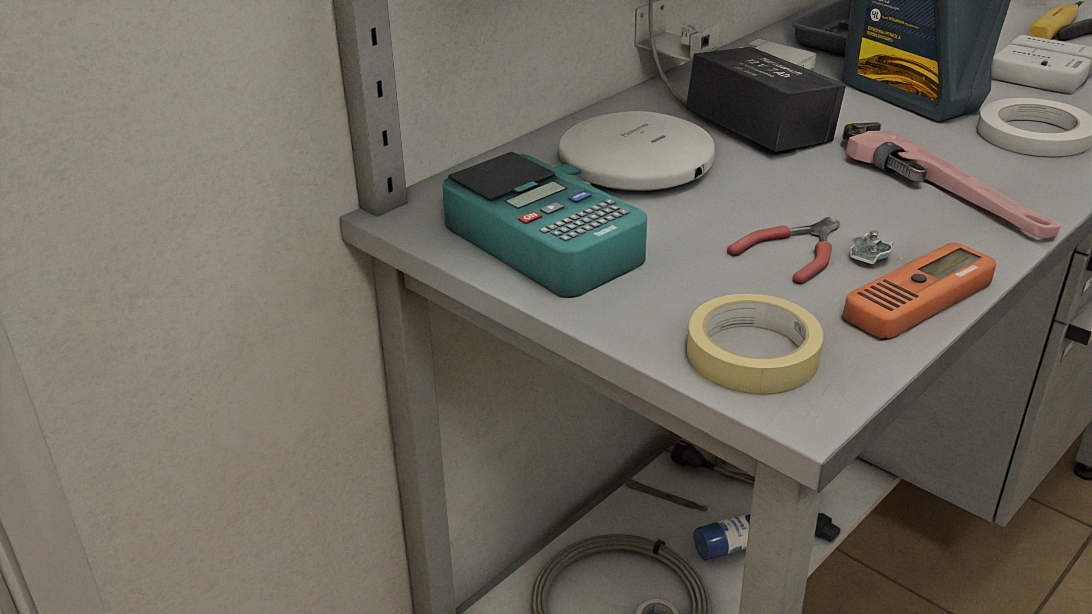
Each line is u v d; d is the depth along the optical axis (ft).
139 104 2.824
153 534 3.404
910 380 2.678
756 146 3.855
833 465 2.469
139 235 2.967
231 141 3.072
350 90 3.261
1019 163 3.691
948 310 2.934
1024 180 3.583
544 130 4.012
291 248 3.381
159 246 3.027
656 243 3.276
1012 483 4.845
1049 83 4.206
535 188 3.257
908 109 4.091
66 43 2.627
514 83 3.860
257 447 3.594
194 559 3.574
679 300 3.002
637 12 4.219
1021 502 5.057
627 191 3.575
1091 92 4.203
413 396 3.824
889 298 2.846
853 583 5.532
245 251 3.253
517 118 3.942
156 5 2.758
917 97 4.056
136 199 2.920
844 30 4.861
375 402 3.948
